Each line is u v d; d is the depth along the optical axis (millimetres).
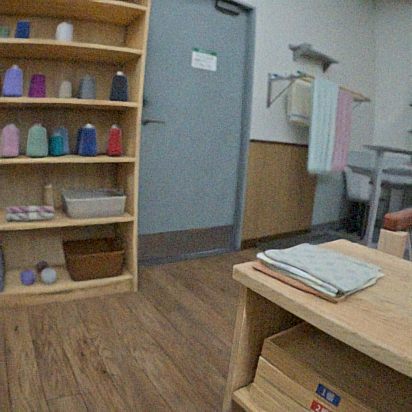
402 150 1756
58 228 1771
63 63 1593
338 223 3310
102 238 1911
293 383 477
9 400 810
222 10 2168
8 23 1357
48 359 1089
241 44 2323
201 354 1257
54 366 1055
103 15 1539
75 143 1736
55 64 1570
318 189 3073
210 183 2418
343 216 3451
